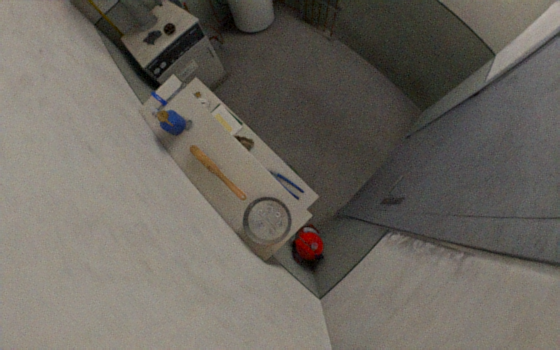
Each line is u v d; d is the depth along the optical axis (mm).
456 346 192
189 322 221
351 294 620
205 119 740
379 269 614
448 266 364
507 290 184
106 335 111
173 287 255
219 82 2137
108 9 1059
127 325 142
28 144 144
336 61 2179
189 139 732
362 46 2022
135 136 555
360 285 625
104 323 120
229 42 2265
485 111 677
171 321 198
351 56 2184
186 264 330
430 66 1524
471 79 1147
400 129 2056
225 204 698
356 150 2042
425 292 365
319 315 605
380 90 2119
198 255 388
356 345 387
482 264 277
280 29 2265
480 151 552
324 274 960
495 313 175
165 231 355
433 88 1691
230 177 709
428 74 1615
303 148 2062
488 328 167
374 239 835
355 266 774
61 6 478
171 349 161
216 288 342
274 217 676
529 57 441
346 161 2032
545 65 313
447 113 1202
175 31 1300
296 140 2074
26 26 164
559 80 229
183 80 1720
